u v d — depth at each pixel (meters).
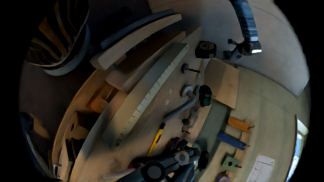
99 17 0.457
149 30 0.116
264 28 0.262
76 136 0.402
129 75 0.129
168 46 0.167
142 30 0.107
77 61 0.390
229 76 0.758
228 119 0.560
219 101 0.662
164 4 0.691
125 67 0.152
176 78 0.239
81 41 0.248
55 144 0.307
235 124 0.528
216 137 0.562
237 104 0.628
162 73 0.134
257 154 0.343
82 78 0.612
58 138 0.348
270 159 0.239
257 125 0.460
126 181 0.053
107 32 0.620
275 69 0.437
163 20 0.126
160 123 0.254
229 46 0.752
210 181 0.395
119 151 0.153
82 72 0.592
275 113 0.399
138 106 0.117
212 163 0.468
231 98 0.650
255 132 0.443
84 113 0.578
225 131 0.559
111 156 0.138
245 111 0.568
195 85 0.409
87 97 0.573
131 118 0.113
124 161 0.175
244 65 0.786
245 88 0.670
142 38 0.114
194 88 0.411
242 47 0.236
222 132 0.564
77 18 0.094
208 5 0.486
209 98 0.540
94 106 0.618
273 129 0.352
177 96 0.284
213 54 0.253
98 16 0.442
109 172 0.140
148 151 0.255
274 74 0.485
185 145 0.481
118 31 0.086
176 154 0.087
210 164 0.469
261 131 0.417
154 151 0.294
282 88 0.428
